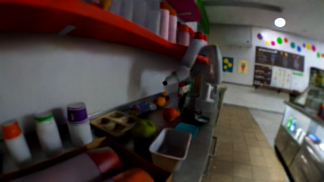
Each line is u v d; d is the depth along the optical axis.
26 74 0.268
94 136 0.441
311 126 0.640
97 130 0.491
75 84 0.462
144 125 0.405
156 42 0.590
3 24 0.119
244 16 2.800
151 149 0.328
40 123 0.241
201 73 1.599
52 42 0.336
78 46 0.442
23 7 0.109
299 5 1.048
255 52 3.387
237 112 3.468
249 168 1.153
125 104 0.746
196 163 0.333
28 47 0.256
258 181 0.888
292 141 0.939
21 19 0.146
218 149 1.697
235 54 3.817
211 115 0.757
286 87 2.850
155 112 0.778
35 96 0.308
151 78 1.010
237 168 1.211
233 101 4.083
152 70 1.005
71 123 0.341
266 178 0.882
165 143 0.437
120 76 0.703
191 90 1.674
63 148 0.321
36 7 0.131
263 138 1.819
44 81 0.336
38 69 0.308
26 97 0.276
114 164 0.234
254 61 3.472
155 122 0.632
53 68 0.363
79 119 0.351
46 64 0.334
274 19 2.209
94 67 0.538
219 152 1.617
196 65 1.619
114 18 0.327
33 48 0.274
